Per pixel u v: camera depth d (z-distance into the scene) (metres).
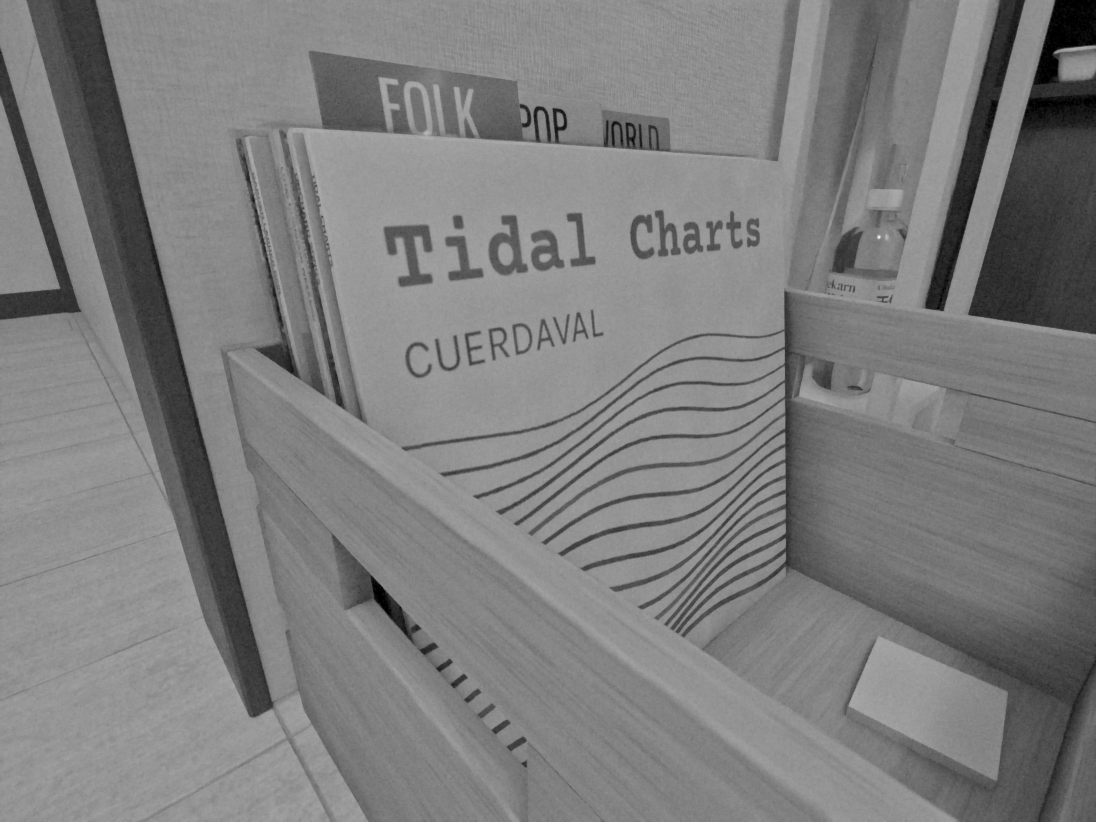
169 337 0.259
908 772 0.308
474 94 0.260
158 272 0.250
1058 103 0.901
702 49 0.449
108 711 0.350
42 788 0.304
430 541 0.138
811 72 0.496
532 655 0.115
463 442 0.239
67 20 0.207
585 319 0.277
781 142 0.529
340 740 0.289
